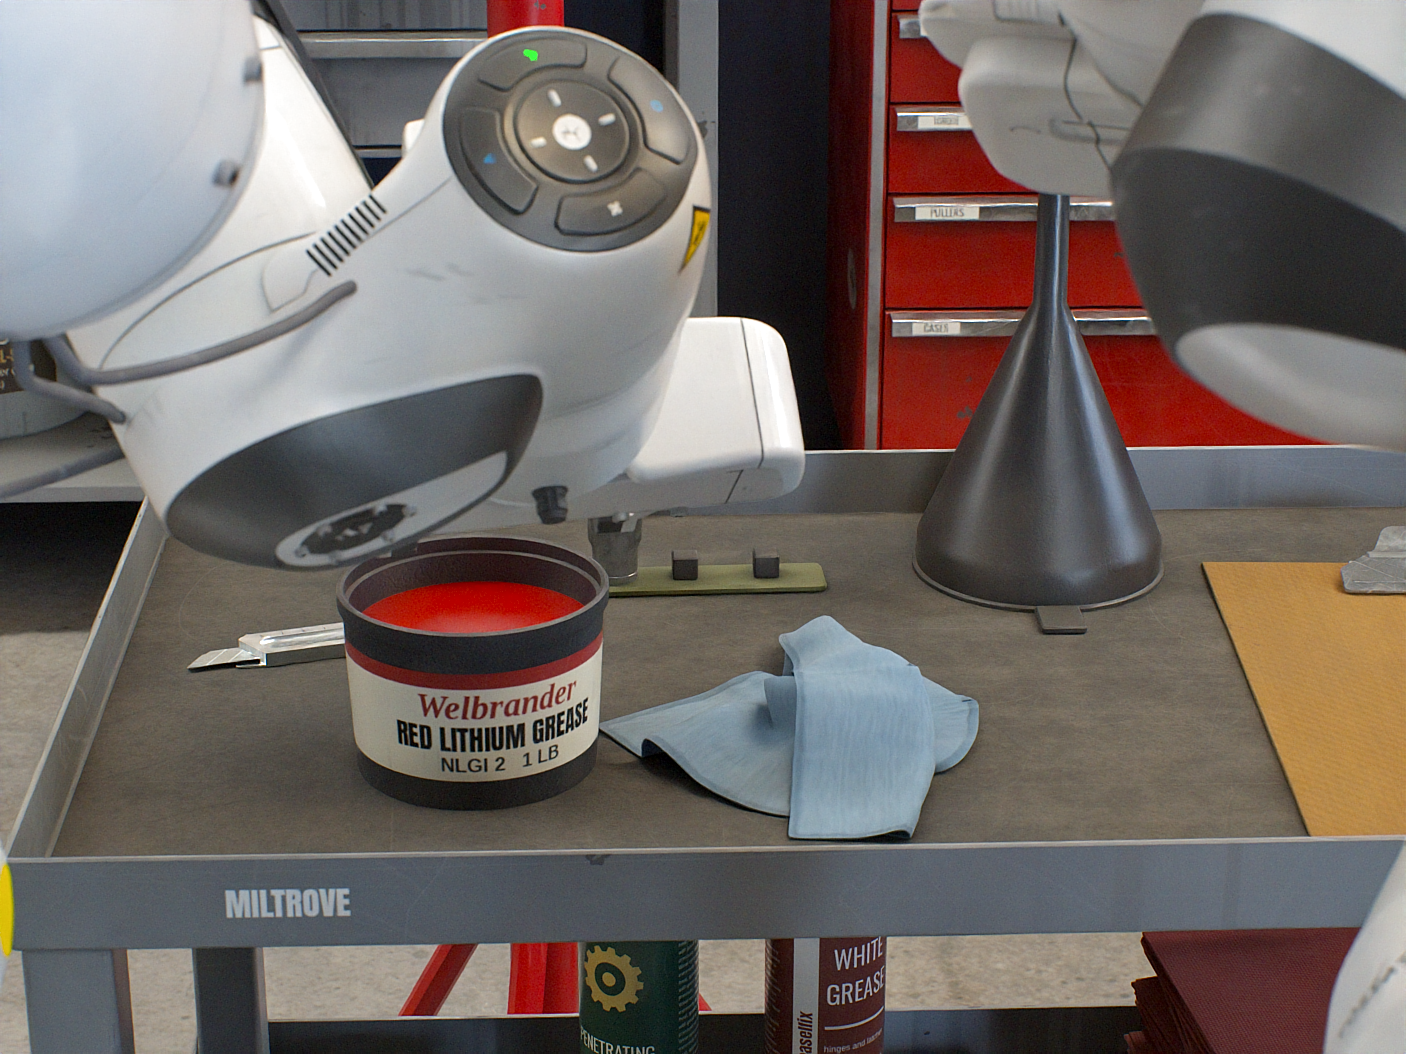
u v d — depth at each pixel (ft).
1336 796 4.023
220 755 4.162
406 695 3.946
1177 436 11.450
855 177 11.524
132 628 4.613
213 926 3.659
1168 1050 5.113
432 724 3.949
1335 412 1.781
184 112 1.815
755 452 3.172
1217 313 1.755
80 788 4.060
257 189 2.586
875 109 10.927
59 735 3.996
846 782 4.027
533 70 2.543
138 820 3.967
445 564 4.228
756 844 3.906
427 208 2.509
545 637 3.922
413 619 4.117
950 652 4.517
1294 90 1.708
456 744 3.956
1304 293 1.707
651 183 2.532
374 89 10.530
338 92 10.529
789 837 3.926
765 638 4.567
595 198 2.508
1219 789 4.065
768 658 4.494
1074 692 4.375
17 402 11.661
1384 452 5.101
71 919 3.648
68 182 1.751
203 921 3.656
